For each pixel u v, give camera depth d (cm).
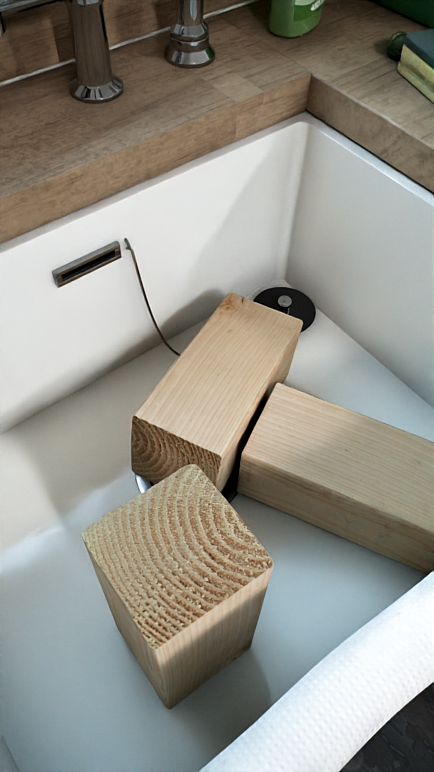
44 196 50.6
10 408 64.1
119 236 57.8
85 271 57.3
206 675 49.9
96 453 64.8
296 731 30.0
